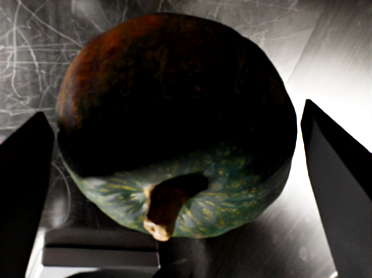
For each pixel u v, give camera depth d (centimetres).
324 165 8.7
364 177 7.3
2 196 8.2
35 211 9.6
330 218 8.9
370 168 7.5
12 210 8.6
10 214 8.5
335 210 8.5
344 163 7.7
